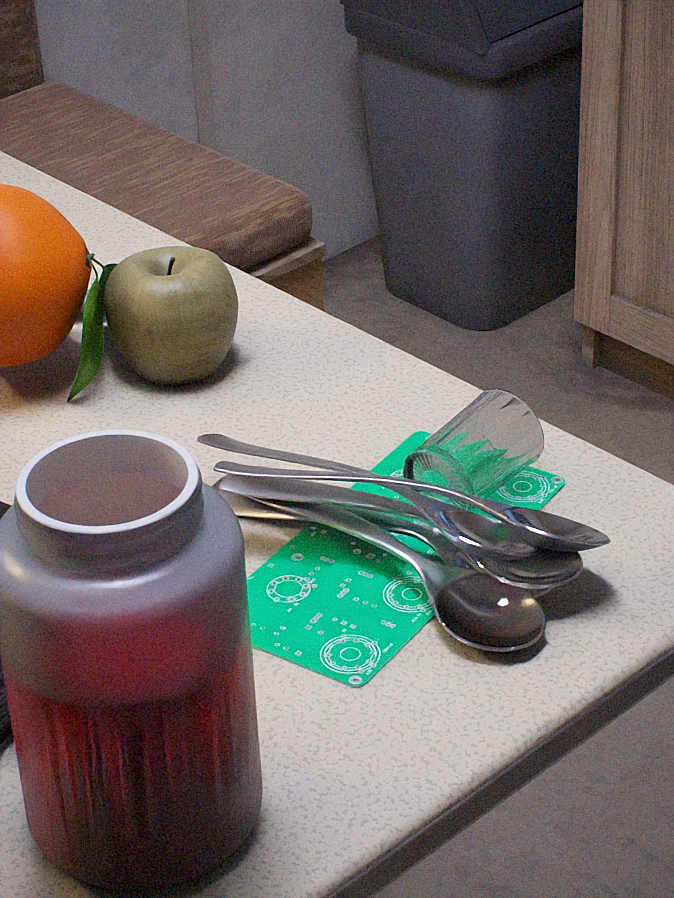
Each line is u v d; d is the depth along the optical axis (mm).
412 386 1122
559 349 2583
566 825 1883
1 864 831
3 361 1105
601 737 1980
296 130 2665
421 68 2459
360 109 2734
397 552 963
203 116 2538
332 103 2693
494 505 961
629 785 1923
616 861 1843
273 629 948
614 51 2271
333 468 988
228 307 1114
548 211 2590
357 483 1044
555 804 1906
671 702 2019
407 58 2469
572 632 940
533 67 2440
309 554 995
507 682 913
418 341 2612
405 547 966
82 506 816
